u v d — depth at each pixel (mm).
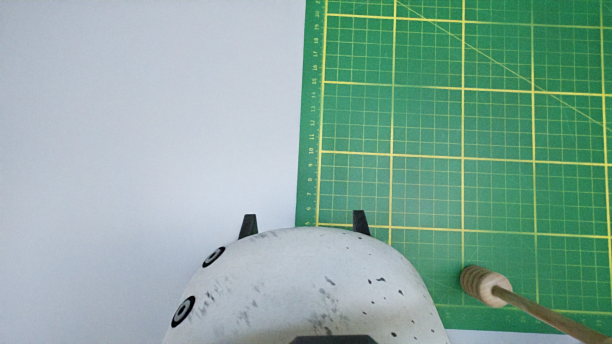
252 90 234
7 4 235
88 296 218
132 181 226
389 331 68
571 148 234
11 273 218
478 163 231
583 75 240
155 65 234
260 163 230
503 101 236
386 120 233
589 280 226
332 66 235
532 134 235
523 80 238
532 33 242
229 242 224
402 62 237
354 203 226
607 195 232
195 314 77
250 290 76
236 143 230
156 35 236
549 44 241
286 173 229
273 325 66
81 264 220
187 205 225
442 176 230
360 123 232
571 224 229
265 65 236
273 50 238
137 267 221
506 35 241
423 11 241
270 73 236
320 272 79
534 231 228
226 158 229
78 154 227
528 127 235
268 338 64
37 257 220
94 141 228
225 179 228
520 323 222
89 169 226
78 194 224
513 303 177
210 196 226
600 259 228
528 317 223
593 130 236
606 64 241
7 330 215
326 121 231
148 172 227
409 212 227
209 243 223
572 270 226
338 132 231
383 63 236
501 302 197
